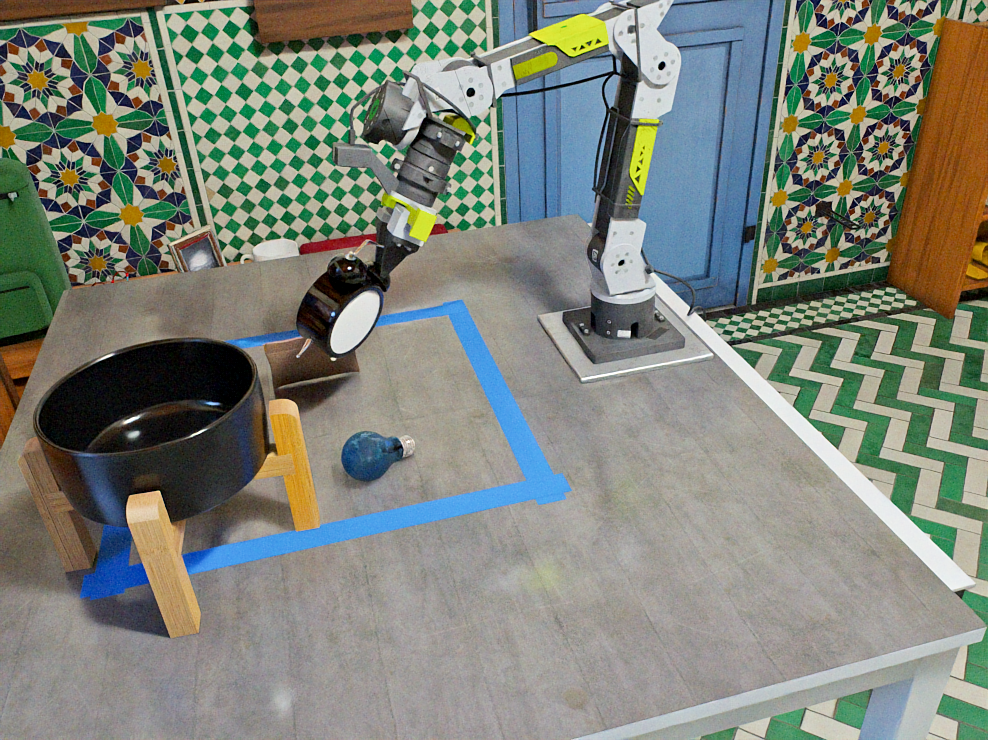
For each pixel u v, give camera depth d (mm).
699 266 2785
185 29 2034
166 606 798
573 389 1158
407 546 913
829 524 907
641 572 862
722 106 2513
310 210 2342
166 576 780
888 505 931
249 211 2299
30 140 2070
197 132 2161
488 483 996
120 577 896
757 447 1027
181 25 2028
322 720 734
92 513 789
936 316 2778
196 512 799
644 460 1017
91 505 780
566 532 918
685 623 803
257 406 832
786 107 2561
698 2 2334
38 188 2131
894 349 2618
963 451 2177
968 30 2467
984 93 2453
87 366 878
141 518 742
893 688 852
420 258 1560
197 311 1423
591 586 849
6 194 1837
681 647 780
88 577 898
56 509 863
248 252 2357
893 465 2145
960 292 2707
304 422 1125
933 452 2181
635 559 878
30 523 979
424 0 2141
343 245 2316
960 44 2504
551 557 887
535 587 852
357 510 968
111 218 2214
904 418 2312
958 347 2608
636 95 1048
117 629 835
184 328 1373
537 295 1406
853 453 2195
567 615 819
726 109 2509
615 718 720
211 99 2130
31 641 828
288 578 882
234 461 806
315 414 1140
